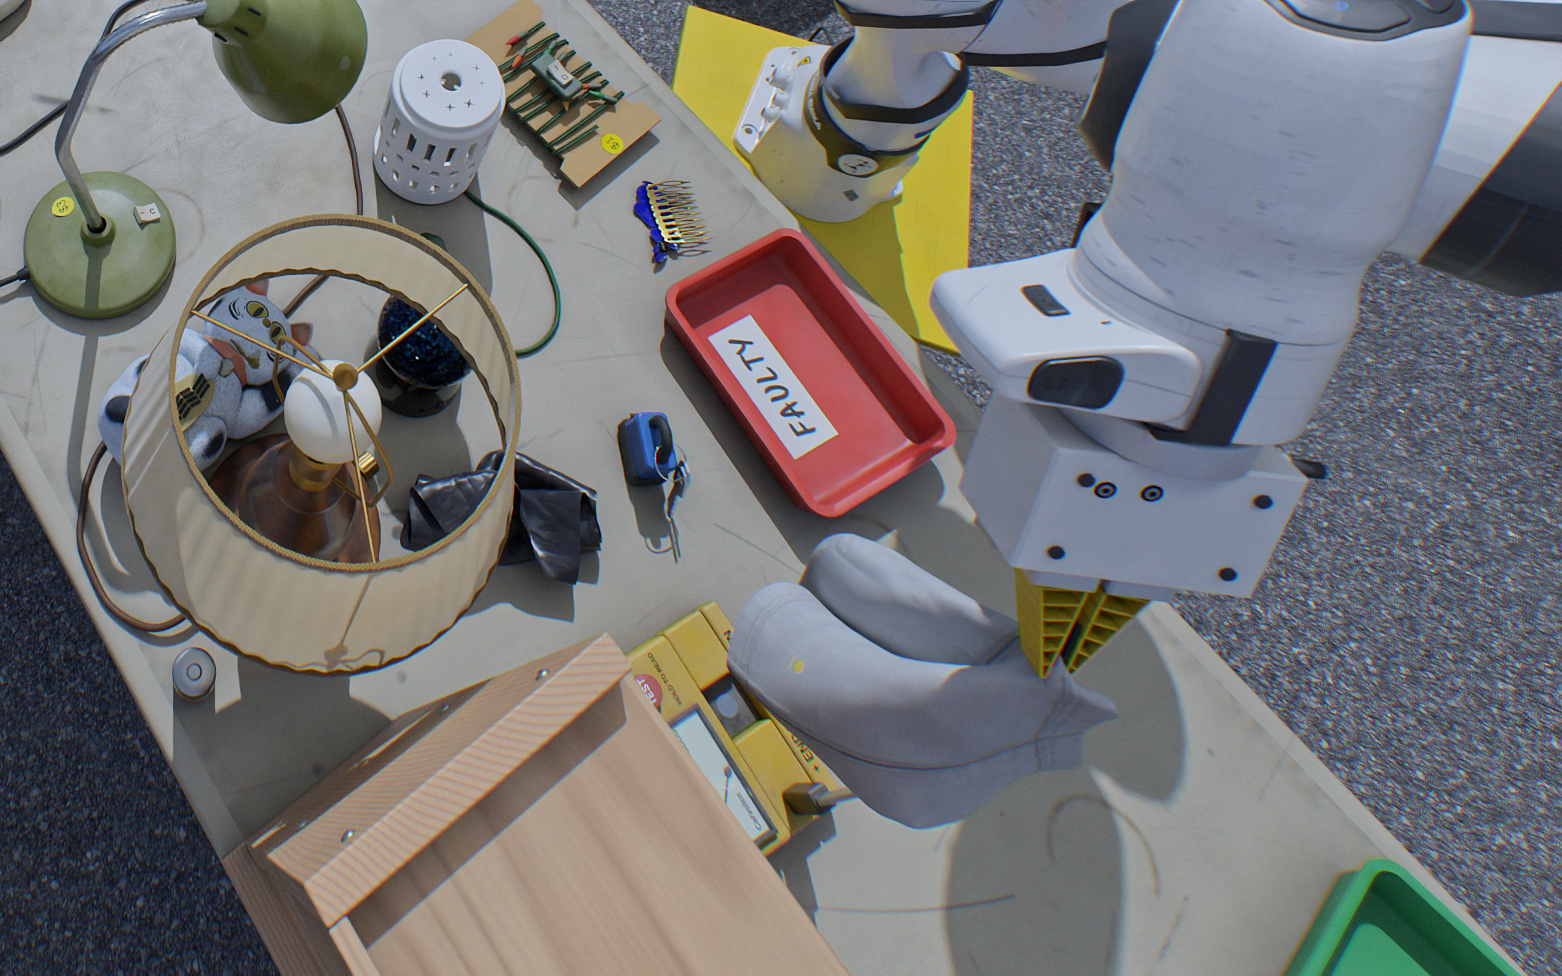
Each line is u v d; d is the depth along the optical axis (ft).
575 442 3.421
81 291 3.539
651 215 3.802
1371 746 5.192
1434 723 5.246
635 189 3.855
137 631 3.133
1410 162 1.342
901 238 4.287
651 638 3.153
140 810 4.961
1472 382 6.075
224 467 3.273
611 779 1.518
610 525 3.302
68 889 4.812
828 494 3.346
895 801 2.037
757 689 2.266
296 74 2.991
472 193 3.834
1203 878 2.898
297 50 2.964
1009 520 1.670
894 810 2.043
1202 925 2.848
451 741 1.651
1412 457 5.865
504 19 4.124
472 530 2.005
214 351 3.205
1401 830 5.028
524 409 3.468
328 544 2.790
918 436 3.428
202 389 3.153
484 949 1.422
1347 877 2.857
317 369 2.100
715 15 4.790
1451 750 5.191
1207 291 1.452
